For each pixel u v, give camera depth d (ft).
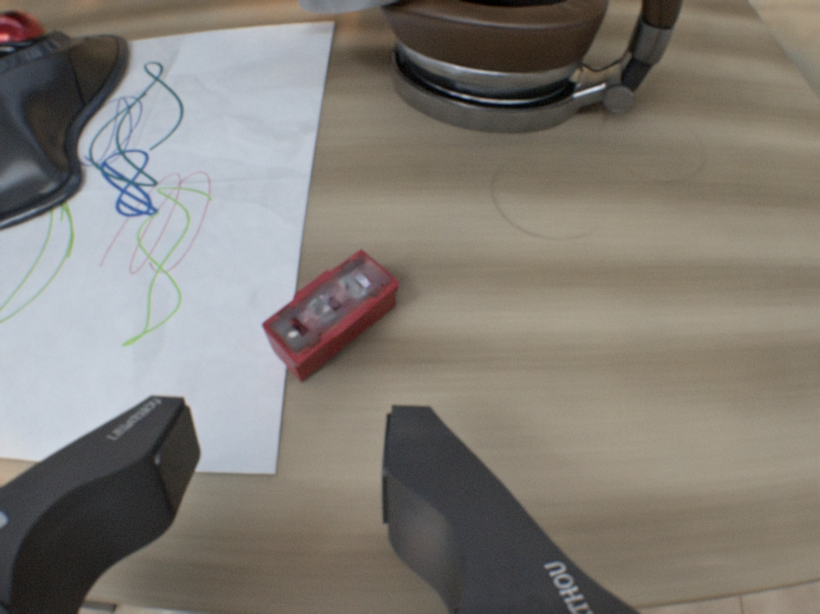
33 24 0.779
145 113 0.826
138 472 0.331
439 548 0.313
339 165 0.753
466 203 0.713
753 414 0.556
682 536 0.495
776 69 0.882
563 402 0.571
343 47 0.902
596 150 0.763
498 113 0.750
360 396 0.579
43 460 0.318
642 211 0.704
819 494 0.506
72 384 0.584
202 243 0.684
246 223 0.700
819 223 0.694
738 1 1.008
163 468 0.350
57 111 0.773
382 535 0.505
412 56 0.749
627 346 0.603
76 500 0.302
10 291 0.653
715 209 0.706
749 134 0.786
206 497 0.523
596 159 0.753
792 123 0.804
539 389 0.579
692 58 0.888
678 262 0.661
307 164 0.752
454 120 0.780
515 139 0.775
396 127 0.791
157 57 0.910
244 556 0.494
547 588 0.251
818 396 0.563
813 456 0.528
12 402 0.571
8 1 1.112
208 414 0.566
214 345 0.609
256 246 0.680
